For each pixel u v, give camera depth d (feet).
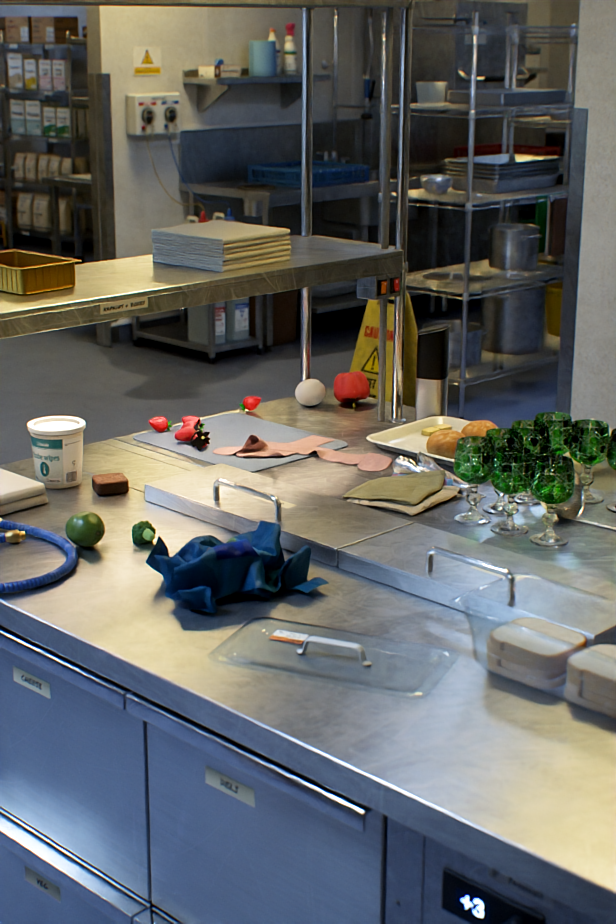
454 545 7.956
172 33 26.700
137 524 8.282
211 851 6.773
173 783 6.881
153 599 7.499
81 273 9.442
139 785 7.087
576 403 16.382
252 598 7.514
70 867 7.583
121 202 26.680
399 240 10.460
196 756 6.707
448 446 9.841
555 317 24.979
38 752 7.701
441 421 10.695
